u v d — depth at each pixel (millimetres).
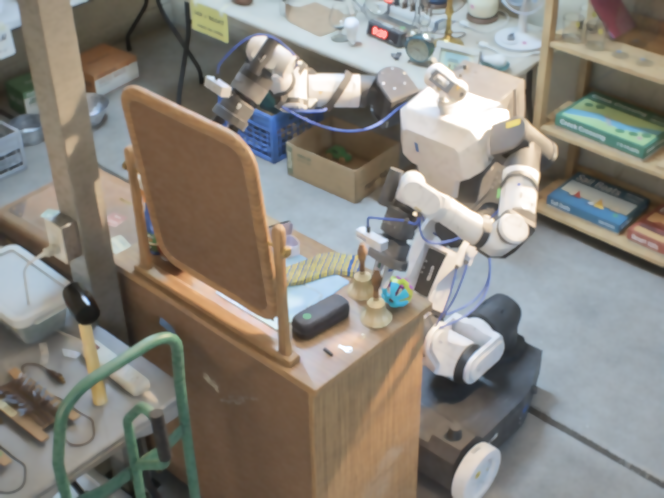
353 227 4573
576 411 3664
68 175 2684
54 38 2481
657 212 4366
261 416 2799
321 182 4793
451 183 2916
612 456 3504
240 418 2886
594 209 4398
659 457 3489
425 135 2847
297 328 2676
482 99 2861
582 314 4081
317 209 4688
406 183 2569
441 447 3273
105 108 5239
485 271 4308
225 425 2966
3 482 2472
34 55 2524
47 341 2871
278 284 2487
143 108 2504
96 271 2883
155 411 2178
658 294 4172
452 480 3285
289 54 2678
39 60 2518
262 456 2898
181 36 6146
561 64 4540
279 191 4810
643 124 4175
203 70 5793
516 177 2688
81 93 2604
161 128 2496
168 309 2886
